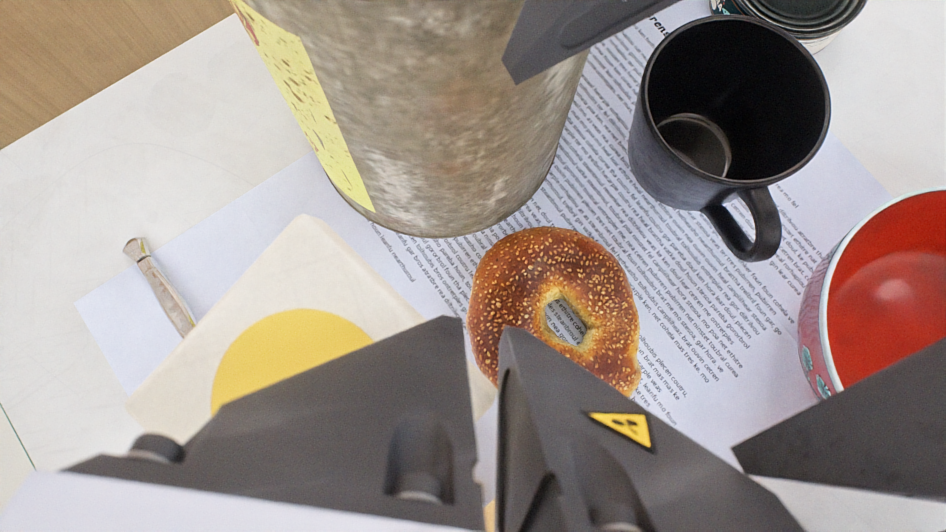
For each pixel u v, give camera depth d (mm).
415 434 82
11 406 345
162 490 58
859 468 83
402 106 215
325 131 259
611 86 395
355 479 68
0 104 520
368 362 96
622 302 336
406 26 170
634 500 77
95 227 370
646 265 367
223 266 365
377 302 124
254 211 373
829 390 292
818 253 370
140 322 356
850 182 381
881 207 301
